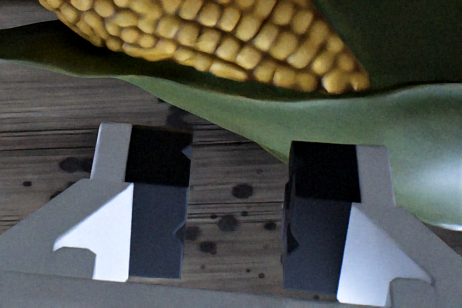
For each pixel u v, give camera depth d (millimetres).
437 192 257
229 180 323
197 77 246
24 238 180
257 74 243
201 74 246
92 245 189
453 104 241
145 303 159
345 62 240
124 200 193
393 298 173
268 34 239
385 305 177
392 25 240
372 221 188
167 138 204
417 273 180
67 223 184
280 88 243
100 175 195
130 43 248
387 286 187
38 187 322
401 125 243
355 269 194
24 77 309
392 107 241
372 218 189
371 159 201
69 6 248
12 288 160
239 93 243
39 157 318
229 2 239
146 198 196
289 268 200
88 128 315
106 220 190
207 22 240
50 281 162
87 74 249
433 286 175
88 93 311
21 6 301
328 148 204
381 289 189
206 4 239
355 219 192
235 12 239
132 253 201
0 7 301
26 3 301
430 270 178
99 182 193
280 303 161
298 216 195
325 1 238
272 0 238
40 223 183
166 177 196
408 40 241
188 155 204
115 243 195
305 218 195
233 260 334
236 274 336
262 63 242
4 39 264
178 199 195
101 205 188
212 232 330
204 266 334
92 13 246
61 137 316
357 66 241
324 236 196
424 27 242
